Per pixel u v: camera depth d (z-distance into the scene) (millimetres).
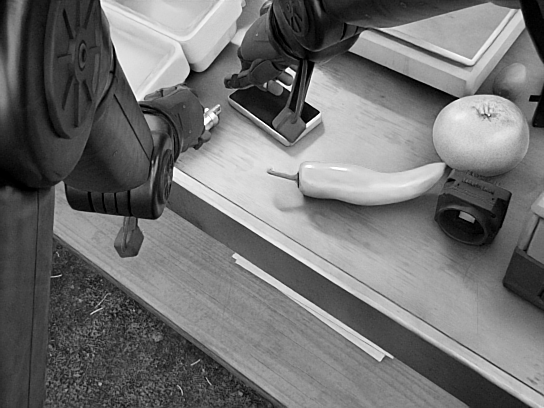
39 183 241
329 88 996
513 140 821
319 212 875
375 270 821
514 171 887
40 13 214
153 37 968
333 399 1341
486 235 788
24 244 245
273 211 881
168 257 1556
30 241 251
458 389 740
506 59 1001
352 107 971
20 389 255
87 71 264
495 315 776
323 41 464
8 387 244
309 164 863
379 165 910
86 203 527
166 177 540
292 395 1352
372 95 981
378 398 1336
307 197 889
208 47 988
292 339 1419
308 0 446
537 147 906
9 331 241
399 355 778
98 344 1745
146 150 491
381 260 828
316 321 1438
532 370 737
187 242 1575
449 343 704
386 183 837
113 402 1656
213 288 1502
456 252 826
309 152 931
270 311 1460
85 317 1792
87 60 256
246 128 965
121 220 1625
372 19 398
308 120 945
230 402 1634
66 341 1757
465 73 909
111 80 353
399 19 379
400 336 743
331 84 1000
